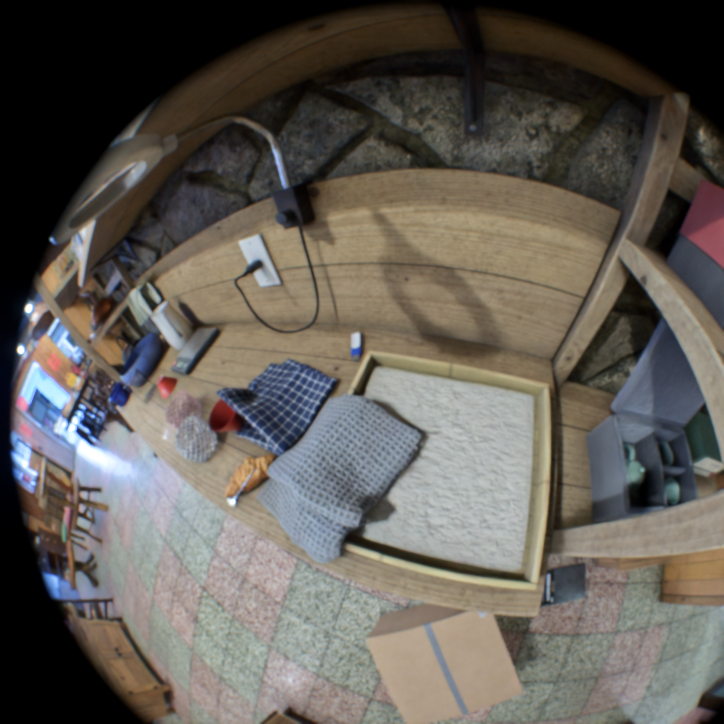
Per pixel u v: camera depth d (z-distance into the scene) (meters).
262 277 0.371
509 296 0.331
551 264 0.261
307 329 0.480
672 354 0.214
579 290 0.278
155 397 0.418
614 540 0.153
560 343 0.377
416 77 0.079
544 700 0.521
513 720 0.474
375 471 0.287
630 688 0.396
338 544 0.232
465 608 0.230
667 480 0.295
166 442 0.345
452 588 0.244
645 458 0.327
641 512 0.240
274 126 0.125
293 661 0.665
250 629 0.722
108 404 0.764
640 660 0.497
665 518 0.103
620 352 0.376
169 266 0.328
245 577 0.876
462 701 0.430
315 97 0.096
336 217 0.262
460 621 0.608
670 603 0.585
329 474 0.264
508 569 0.240
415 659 0.541
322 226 0.277
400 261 0.322
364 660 0.713
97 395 0.649
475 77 0.068
